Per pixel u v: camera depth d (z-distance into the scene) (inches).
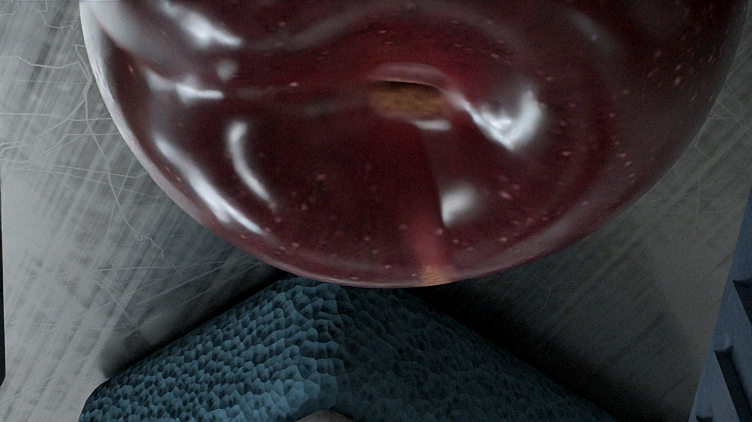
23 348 9.80
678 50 4.79
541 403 9.33
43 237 8.78
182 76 4.99
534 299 9.08
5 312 9.46
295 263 5.42
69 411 10.45
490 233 5.30
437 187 5.25
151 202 8.46
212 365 8.91
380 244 5.32
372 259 5.36
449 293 9.07
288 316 8.53
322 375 8.23
